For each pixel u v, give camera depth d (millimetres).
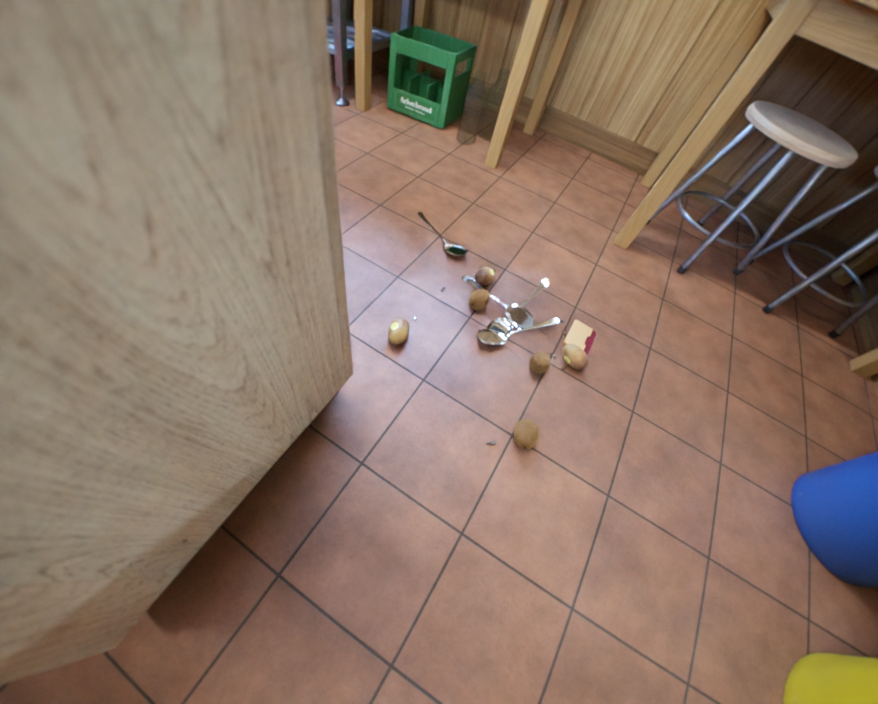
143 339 243
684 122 1231
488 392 816
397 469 695
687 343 986
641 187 1450
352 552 607
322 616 551
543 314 971
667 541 682
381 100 1574
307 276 381
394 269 991
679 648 582
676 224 1329
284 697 490
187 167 205
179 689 476
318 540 610
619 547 666
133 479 307
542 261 1093
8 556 227
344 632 544
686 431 827
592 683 543
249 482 537
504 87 1567
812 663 560
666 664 567
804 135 824
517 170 1378
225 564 571
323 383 586
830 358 1042
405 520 647
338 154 1278
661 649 579
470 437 751
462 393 806
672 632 595
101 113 154
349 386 779
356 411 750
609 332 968
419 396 788
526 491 703
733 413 874
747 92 751
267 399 449
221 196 237
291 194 294
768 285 1202
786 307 1149
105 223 182
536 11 940
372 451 708
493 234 1134
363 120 1446
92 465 258
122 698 459
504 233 1144
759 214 1361
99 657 480
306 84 245
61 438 224
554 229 1194
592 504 705
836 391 968
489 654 551
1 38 112
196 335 286
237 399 389
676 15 1100
